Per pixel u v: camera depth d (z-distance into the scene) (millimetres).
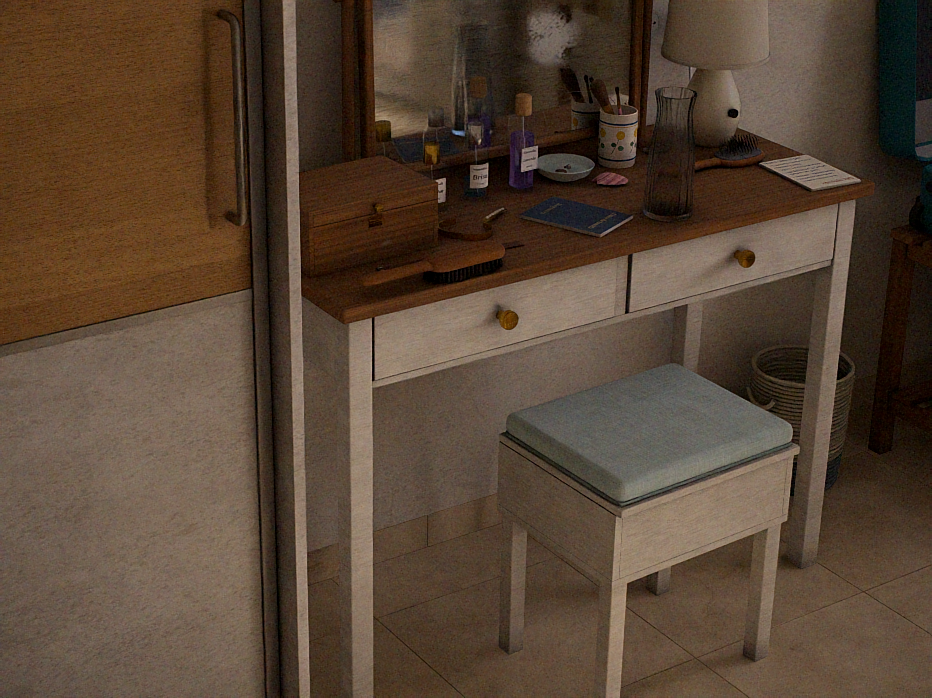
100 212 2280
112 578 2484
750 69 3587
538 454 3010
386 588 3425
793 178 3199
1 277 2237
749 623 3215
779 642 3285
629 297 3007
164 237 2342
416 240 2868
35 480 2364
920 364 4205
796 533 3495
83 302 2311
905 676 3197
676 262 3035
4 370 2284
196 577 2562
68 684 2506
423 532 3540
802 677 3189
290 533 2570
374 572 3474
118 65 2223
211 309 2420
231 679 2662
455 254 2773
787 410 3675
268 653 2677
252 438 2531
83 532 2433
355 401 2766
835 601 3410
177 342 2409
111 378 2373
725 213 3053
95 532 2443
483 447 3551
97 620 2495
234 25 2248
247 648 2658
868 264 3984
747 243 3112
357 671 2965
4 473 2335
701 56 3241
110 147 2256
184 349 2419
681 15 3247
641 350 3694
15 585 2403
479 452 3550
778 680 3180
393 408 3392
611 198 3108
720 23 3216
